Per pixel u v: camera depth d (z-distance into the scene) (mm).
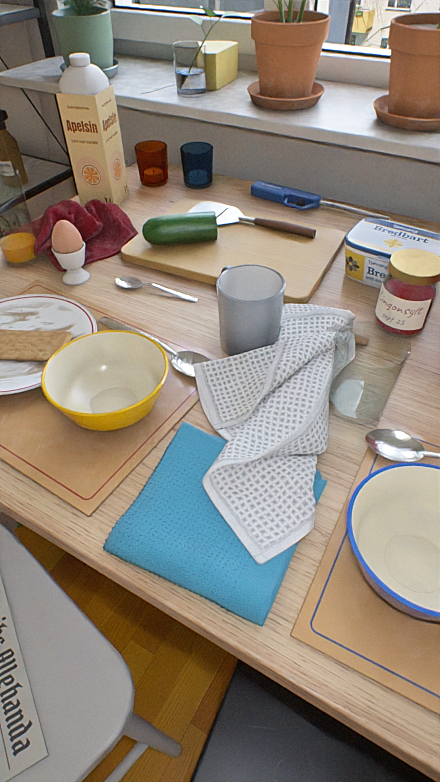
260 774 568
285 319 636
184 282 762
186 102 1038
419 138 871
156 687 1030
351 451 530
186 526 458
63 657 658
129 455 525
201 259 778
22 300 697
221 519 463
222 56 1072
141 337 570
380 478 436
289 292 711
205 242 816
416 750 346
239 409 565
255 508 467
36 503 490
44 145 1593
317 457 525
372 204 1176
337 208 910
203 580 412
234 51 1113
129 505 487
